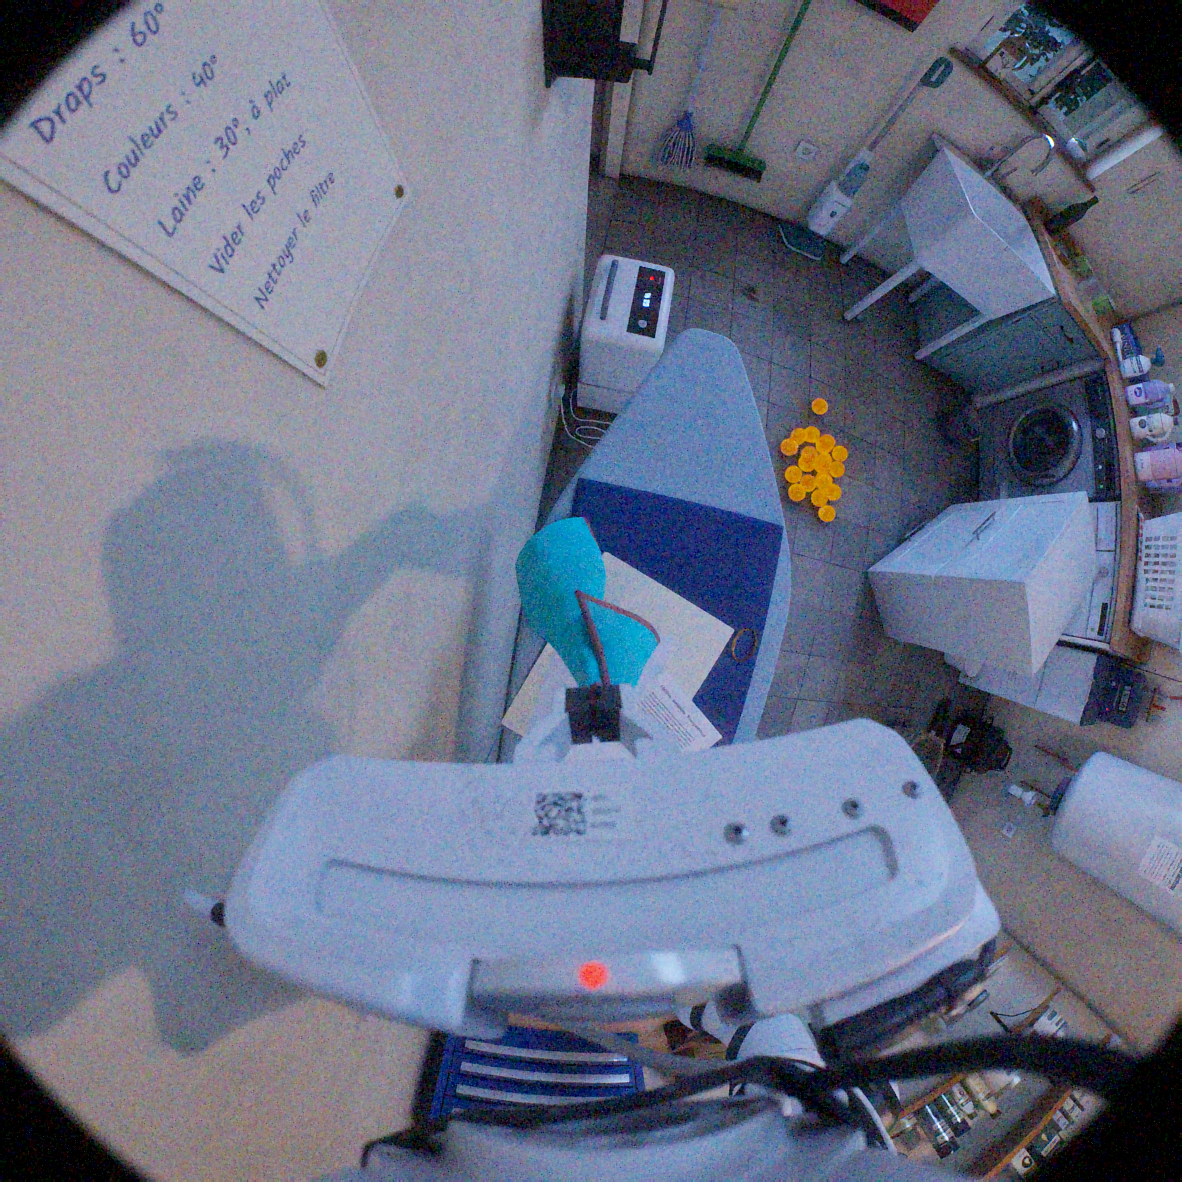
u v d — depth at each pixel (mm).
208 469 102
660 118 853
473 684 740
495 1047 483
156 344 61
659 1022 583
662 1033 591
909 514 1390
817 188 980
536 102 222
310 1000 147
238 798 130
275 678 165
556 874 70
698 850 72
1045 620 658
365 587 259
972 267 645
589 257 1264
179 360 73
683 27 397
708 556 488
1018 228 501
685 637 495
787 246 1268
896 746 85
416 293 213
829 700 1443
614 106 803
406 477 291
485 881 69
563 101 281
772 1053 102
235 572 129
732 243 1268
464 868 71
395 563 305
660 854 73
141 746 76
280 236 87
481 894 67
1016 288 584
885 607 1363
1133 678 537
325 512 193
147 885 62
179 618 99
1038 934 549
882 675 1446
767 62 458
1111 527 611
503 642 1082
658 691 499
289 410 140
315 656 204
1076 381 679
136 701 77
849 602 1411
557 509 482
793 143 793
